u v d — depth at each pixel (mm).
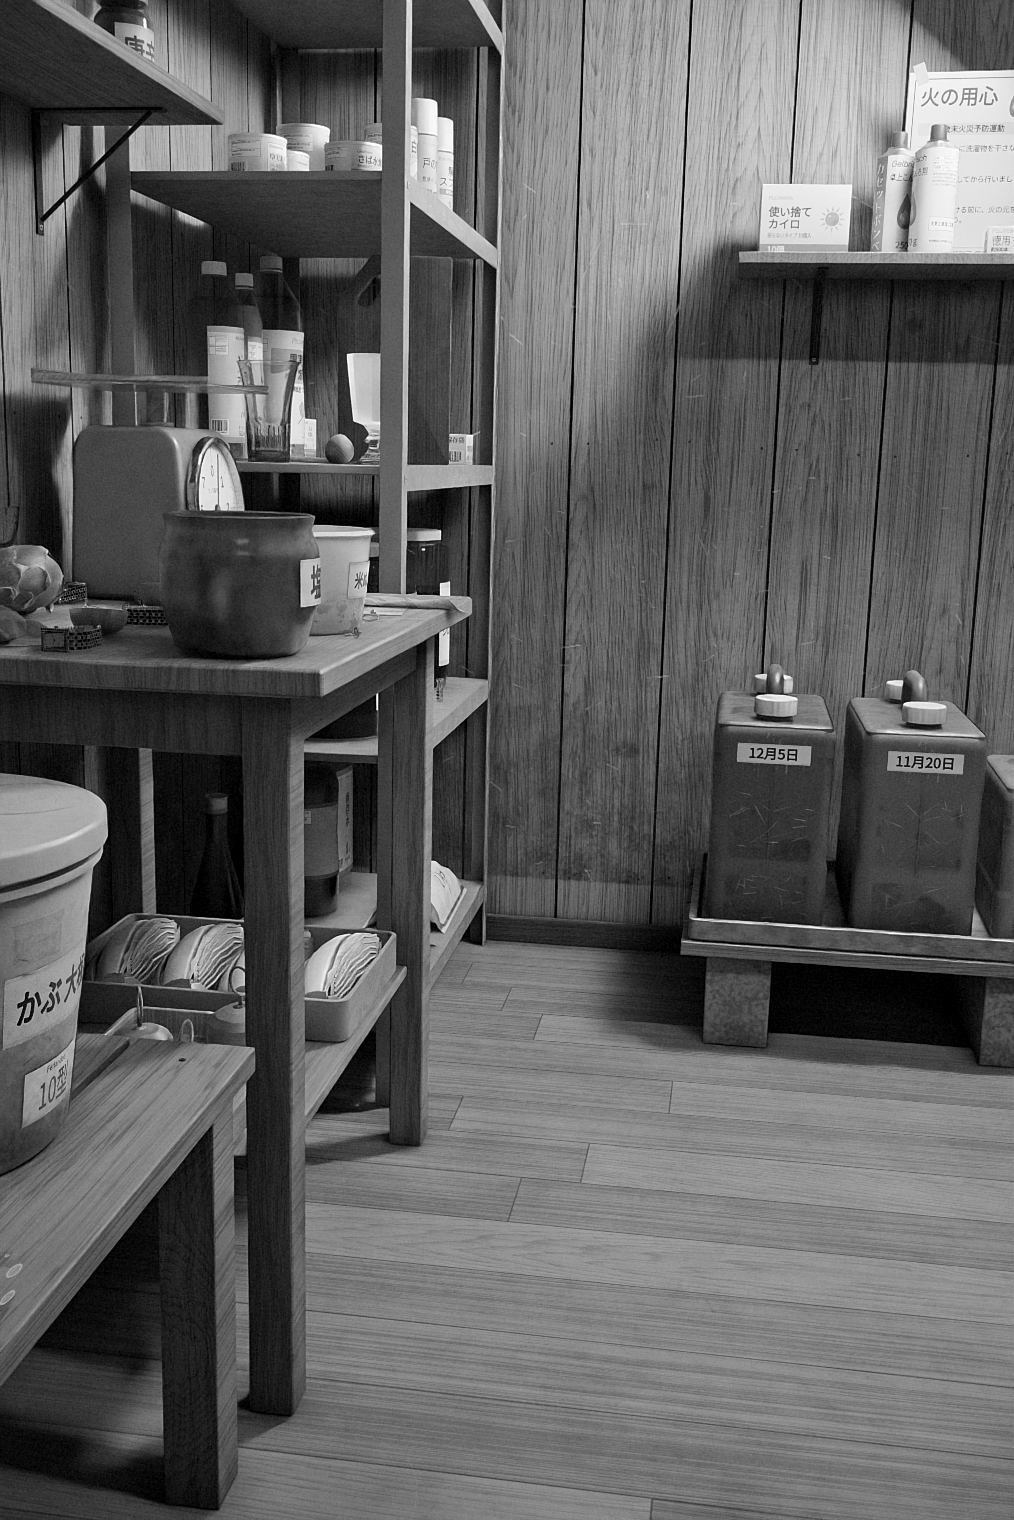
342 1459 1430
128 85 1717
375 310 2205
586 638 2841
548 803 2915
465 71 2677
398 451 2015
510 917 2958
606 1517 1360
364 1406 1510
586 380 2749
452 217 2266
